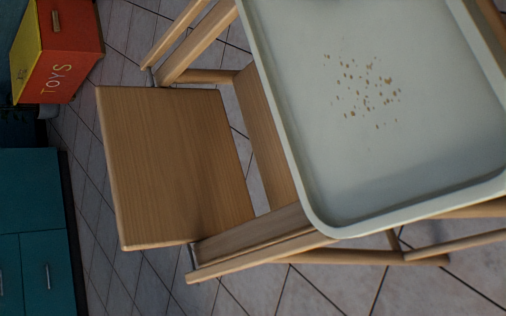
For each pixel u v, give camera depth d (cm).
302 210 63.5
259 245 71.0
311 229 62.8
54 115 397.0
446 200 44.2
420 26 48.4
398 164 50.1
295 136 62.7
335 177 57.2
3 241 324.0
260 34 69.1
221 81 105.7
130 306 274.3
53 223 342.2
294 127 63.1
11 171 347.5
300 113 62.3
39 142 422.4
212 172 92.9
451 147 45.4
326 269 152.3
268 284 175.3
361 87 54.3
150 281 254.1
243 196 93.1
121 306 284.9
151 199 85.3
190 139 94.4
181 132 94.3
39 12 305.5
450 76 45.7
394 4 50.9
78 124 357.3
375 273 137.0
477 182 43.2
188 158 92.2
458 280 117.1
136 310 267.6
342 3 56.8
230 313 194.4
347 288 145.2
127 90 93.9
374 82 52.8
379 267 135.9
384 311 134.2
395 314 131.3
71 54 304.3
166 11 245.5
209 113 99.2
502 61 41.3
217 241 79.7
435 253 103.5
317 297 155.2
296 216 64.4
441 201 44.6
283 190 91.2
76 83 340.3
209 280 207.6
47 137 427.5
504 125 41.5
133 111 92.2
